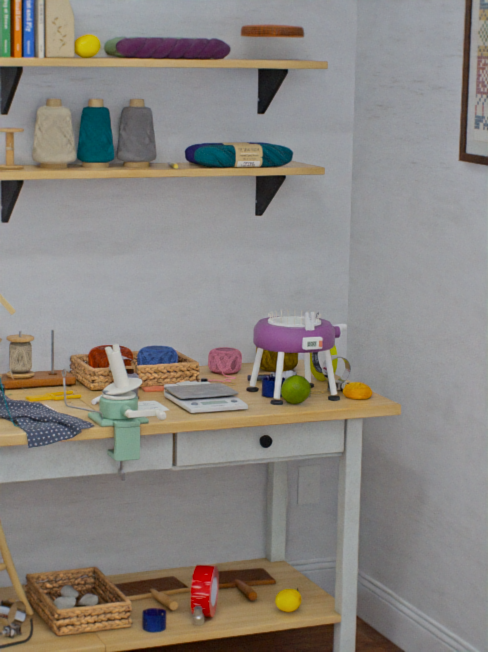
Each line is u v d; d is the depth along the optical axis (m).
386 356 4.569
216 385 4.211
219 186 4.564
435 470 4.342
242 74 4.533
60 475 3.950
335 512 4.881
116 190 4.453
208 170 4.324
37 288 4.416
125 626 4.180
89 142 4.267
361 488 4.756
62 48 4.169
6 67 4.215
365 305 4.673
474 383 4.132
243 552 4.788
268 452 4.150
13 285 4.389
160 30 4.423
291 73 4.587
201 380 4.357
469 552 4.198
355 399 4.220
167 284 4.555
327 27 4.605
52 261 4.419
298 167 4.423
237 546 4.777
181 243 4.550
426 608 4.427
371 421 4.675
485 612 4.139
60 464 3.945
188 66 4.254
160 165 4.400
